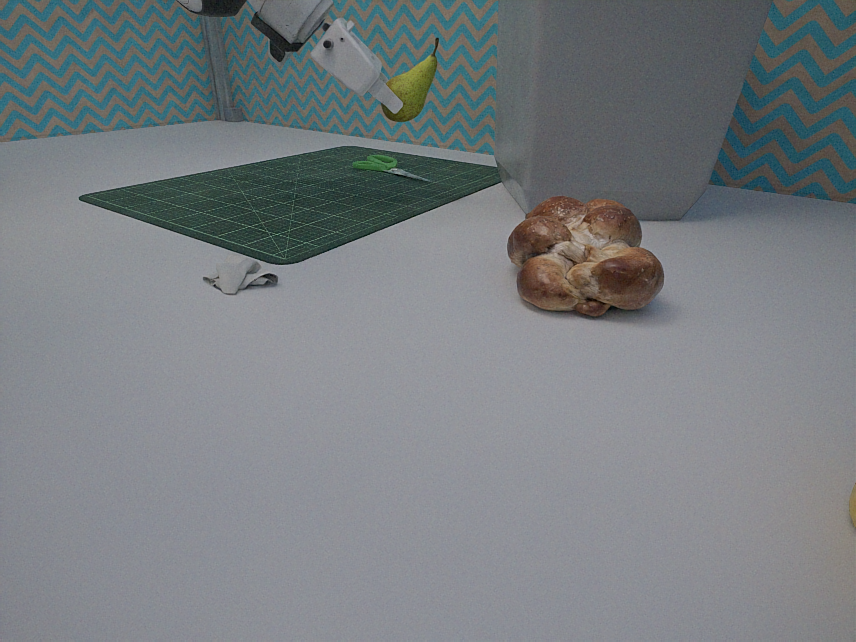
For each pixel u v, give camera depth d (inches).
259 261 21.59
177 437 11.87
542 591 8.67
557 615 8.31
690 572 9.05
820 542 9.67
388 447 11.71
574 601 8.53
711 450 11.84
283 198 30.15
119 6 49.52
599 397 13.56
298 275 20.36
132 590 8.55
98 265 20.86
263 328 16.50
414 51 44.81
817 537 9.76
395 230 25.60
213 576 8.80
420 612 8.31
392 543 9.45
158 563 9.00
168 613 8.22
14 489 10.42
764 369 14.93
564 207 20.16
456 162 40.70
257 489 10.53
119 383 13.70
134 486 10.55
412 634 8.00
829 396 13.81
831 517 10.19
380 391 13.61
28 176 34.05
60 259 21.34
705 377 14.50
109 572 8.83
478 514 10.07
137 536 9.48
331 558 9.15
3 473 10.80
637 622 8.24
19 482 10.59
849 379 14.56
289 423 12.39
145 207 27.94
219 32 56.74
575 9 22.24
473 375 14.36
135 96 52.90
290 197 30.38
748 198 32.62
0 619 8.10
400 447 11.72
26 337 15.72
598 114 24.52
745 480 11.03
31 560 9.01
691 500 10.50
